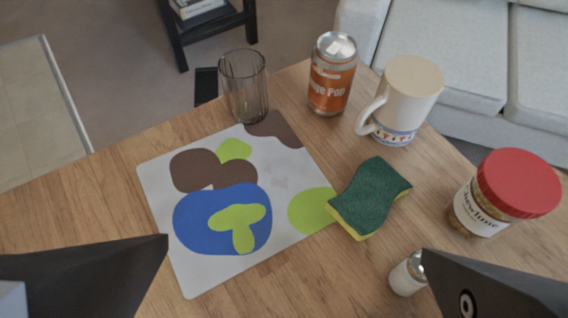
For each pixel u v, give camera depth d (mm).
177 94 1807
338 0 2277
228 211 462
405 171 506
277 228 452
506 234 459
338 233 453
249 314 399
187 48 1993
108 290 79
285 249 440
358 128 491
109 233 444
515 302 67
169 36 1673
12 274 60
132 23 2095
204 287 411
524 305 64
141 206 465
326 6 2239
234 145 519
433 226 462
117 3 2192
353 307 406
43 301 58
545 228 769
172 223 451
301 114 557
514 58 1409
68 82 1829
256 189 481
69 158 1585
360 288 418
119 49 1972
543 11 1541
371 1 1209
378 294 415
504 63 1374
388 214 469
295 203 471
